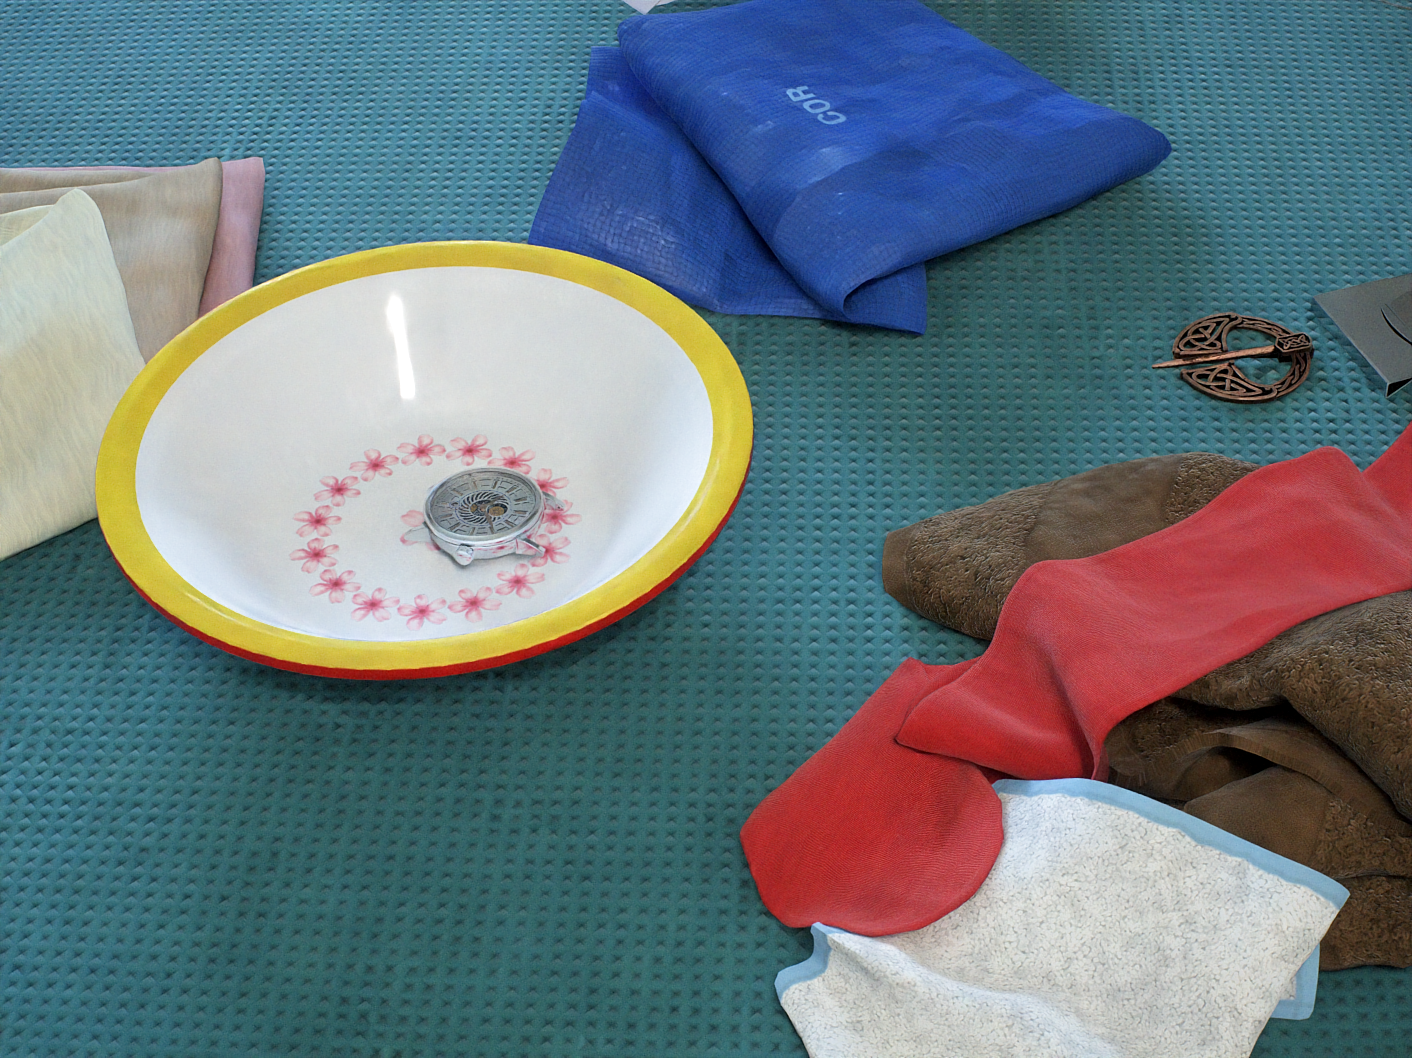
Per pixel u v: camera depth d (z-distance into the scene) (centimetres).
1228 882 71.0
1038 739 77.4
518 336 91.7
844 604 84.8
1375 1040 70.7
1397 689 71.8
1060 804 74.3
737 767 79.5
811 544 87.0
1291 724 75.1
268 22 114.4
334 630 83.9
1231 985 69.7
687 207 97.5
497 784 79.3
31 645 84.6
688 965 73.8
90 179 100.7
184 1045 72.0
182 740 81.1
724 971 73.6
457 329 92.0
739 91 99.3
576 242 96.9
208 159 99.9
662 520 83.0
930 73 102.7
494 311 91.9
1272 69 108.6
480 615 84.3
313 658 77.0
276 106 109.0
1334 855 71.6
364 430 91.4
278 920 75.5
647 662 83.1
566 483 89.1
